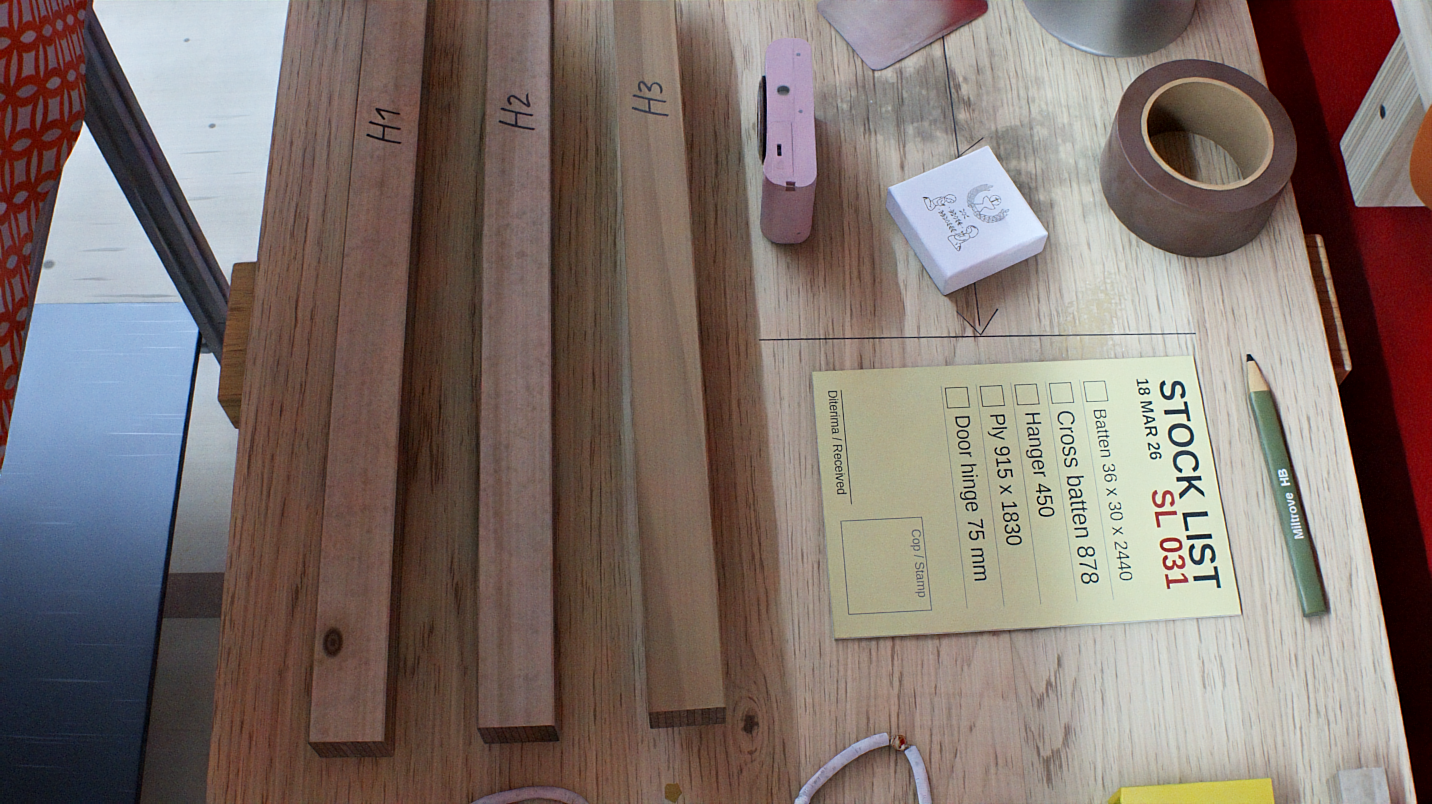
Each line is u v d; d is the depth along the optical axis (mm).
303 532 842
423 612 822
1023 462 852
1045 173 935
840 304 898
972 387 872
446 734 794
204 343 1520
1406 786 774
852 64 970
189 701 1577
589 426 867
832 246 914
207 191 1841
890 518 839
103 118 1210
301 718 798
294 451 862
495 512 792
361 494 797
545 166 880
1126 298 898
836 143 945
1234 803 746
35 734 1330
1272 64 1142
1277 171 878
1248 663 805
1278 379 875
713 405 872
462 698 802
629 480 853
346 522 790
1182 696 798
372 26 925
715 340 889
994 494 845
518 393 820
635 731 794
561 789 776
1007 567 827
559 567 832
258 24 1948
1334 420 864
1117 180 902
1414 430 928
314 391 878
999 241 892
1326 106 1045
